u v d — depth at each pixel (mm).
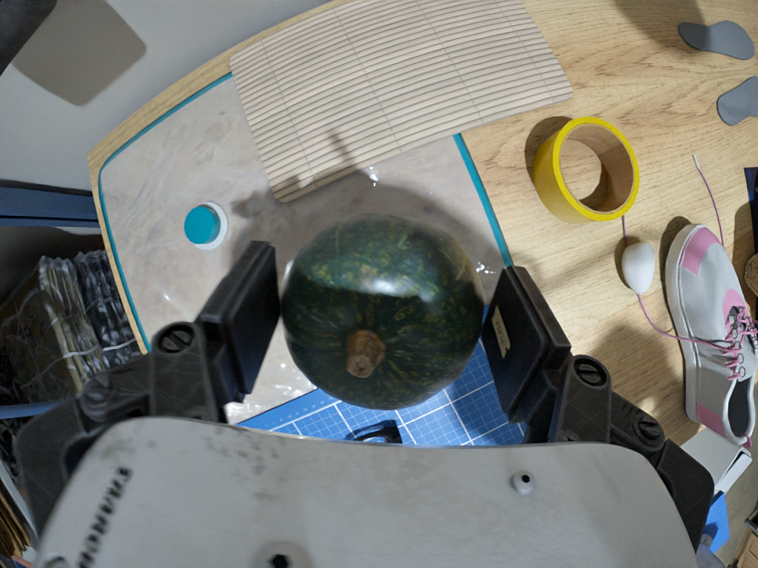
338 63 274
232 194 296
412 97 274
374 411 307
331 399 308
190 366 59
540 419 75
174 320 313
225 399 75
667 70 252
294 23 271
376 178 288
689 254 239
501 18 258
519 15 256
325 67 275
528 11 259
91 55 195
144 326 317
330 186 290
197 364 59
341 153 283
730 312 221
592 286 286
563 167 276
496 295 107
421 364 97
